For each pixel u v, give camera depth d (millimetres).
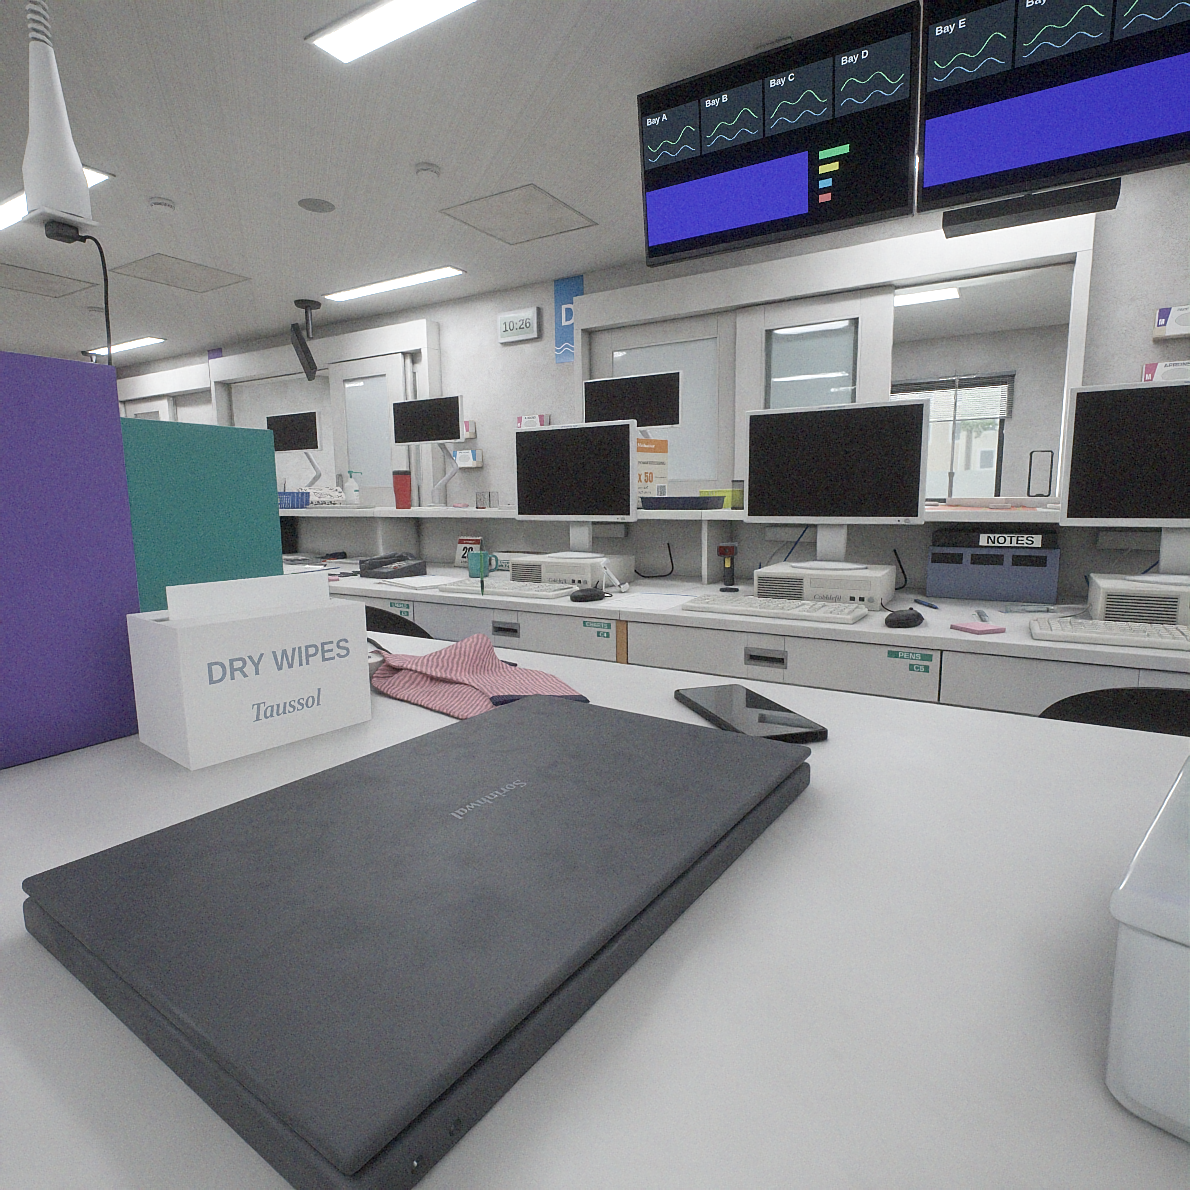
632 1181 211
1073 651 1367
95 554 584
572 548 2485
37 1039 270
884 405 1866
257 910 303
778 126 2315
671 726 536
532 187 3448
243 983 257
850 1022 274
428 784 433
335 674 622
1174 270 3228
